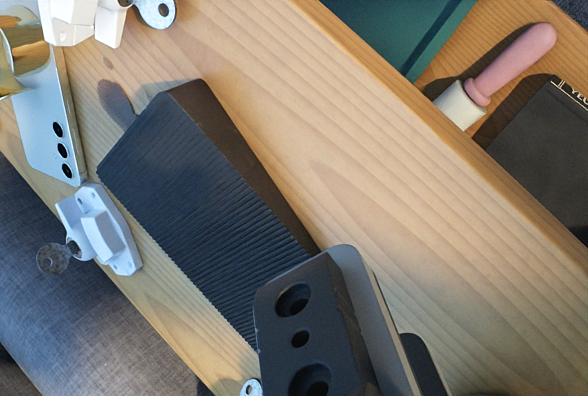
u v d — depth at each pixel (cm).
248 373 36.6
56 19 25.6
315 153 25.2
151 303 40.4
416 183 22.7
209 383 40.4
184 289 36.8
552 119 56.4
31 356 43.3
